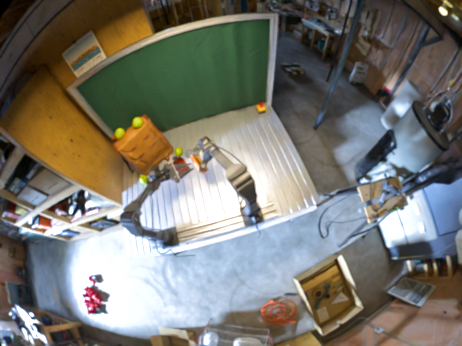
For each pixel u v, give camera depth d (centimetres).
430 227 85.3
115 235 180.2
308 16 320.5
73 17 24.8
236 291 153.5
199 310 144.5
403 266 140.1
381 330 83.0
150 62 78.0
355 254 158.9
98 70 60.3
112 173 121.9
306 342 107.4
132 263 165.6
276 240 174.1
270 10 355.8
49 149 52.0
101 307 134.3
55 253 160.5
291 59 324.8
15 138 24.0
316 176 201.8
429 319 44.9
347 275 137.4
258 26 76.5
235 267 164.4
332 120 239.6
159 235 79.7
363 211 178.9
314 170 205.2
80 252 166.9
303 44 372.5
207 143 77.9
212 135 132.3
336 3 203.6
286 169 115.7
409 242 113.9
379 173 153.8
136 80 84.5
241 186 63.3
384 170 144.8
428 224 88.0
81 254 165.7
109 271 159.0
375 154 150.0
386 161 138.0
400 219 127.8
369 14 153.7
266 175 114.6
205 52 86.2
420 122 81.7
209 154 77.1
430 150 82.2
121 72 74.2
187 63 89.4
